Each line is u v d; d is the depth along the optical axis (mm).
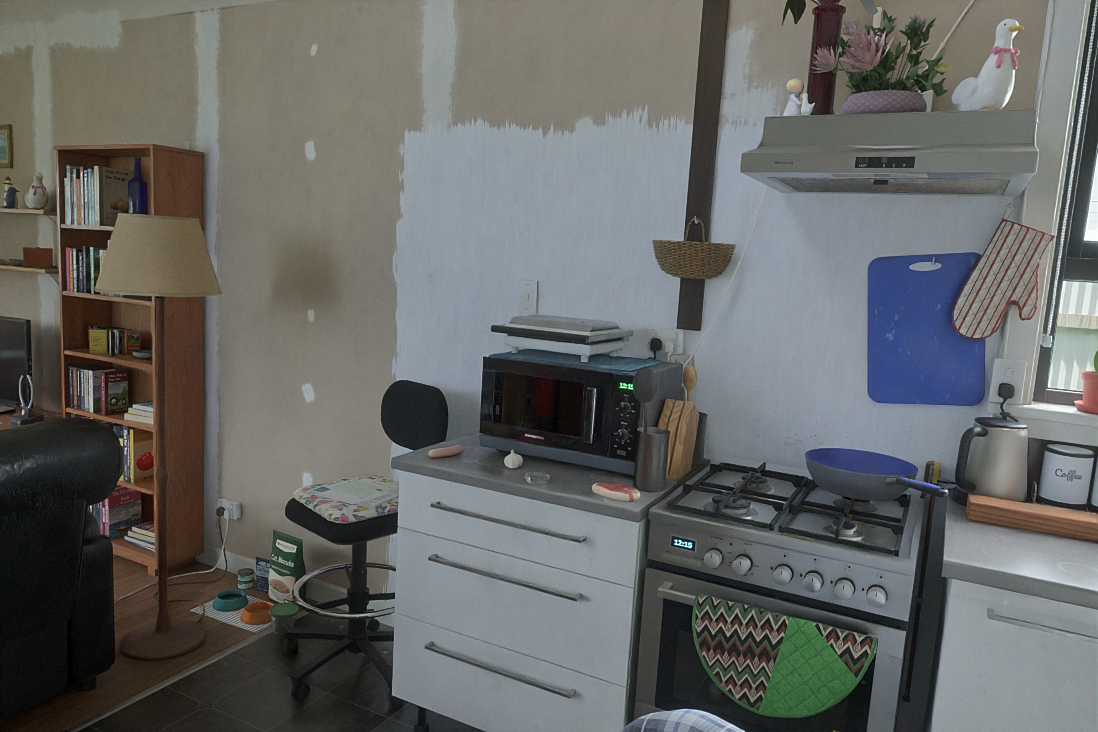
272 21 3143
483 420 2367
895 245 2163
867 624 1717
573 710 2089
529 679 2145
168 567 3517
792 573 1778
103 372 3497
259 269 3307
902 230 2152
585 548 2026
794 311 2306
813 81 2222
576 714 2086
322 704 2577
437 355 2920
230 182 3338
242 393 3426
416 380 2977
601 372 2169
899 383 2177
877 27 2077
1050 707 1559
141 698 2551
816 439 2311
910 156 1679
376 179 2975
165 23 3431
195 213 3379
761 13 2270
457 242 2832
